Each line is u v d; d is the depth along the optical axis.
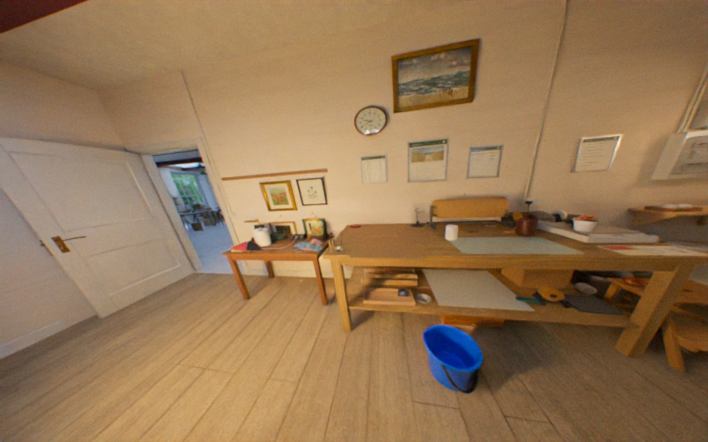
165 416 0.871
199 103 1.651
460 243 1.085
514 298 1.202
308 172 1.679
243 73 1.501
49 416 0.905
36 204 1.352
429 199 1.601
